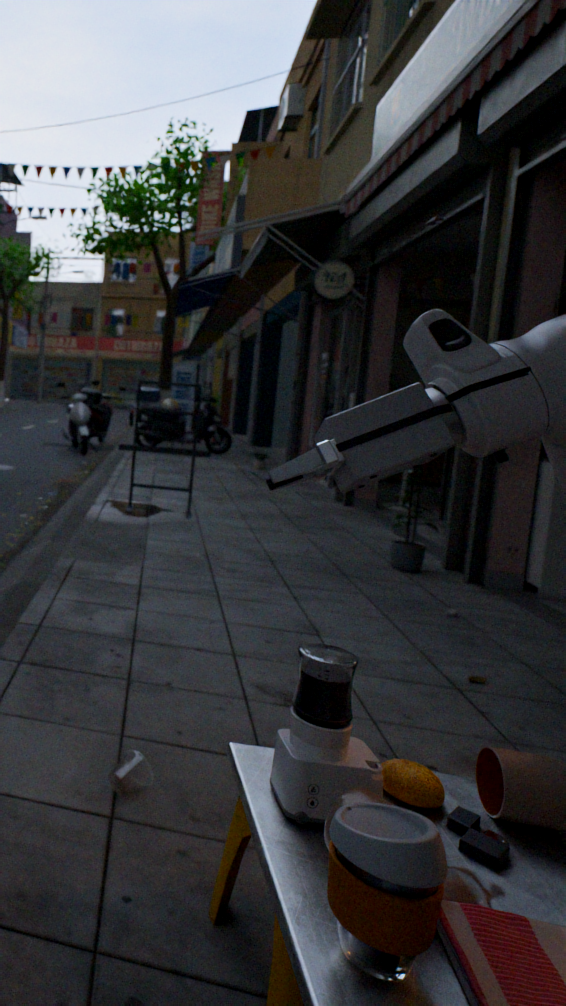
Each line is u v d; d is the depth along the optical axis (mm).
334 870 585
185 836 1566
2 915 1299
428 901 543
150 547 4460
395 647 2889
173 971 1202
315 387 9412
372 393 6667
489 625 3273
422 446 549
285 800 780
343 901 574
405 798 813
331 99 9424
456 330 566
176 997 1147
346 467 571
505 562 3976
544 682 2613
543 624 3346
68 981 1166
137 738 2000
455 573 4287
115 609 3153
